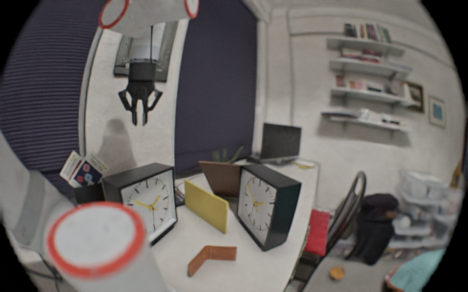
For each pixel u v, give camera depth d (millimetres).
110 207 125
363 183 497
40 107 174
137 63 265
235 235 387
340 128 1178
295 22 1211
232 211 523
